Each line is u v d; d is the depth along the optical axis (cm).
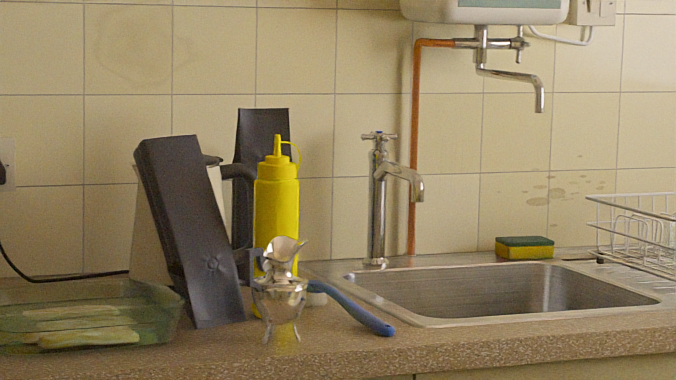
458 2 242.2
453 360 201.4
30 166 236.9
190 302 206.8
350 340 200.7
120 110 241.5
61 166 238.9
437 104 264.6
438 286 255.4
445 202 267.8
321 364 193.5
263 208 209.4
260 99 251.0
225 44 247.3
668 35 282.4
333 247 260.0
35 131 236.5
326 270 248.9
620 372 217.6
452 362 201.4
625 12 277.9
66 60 237.0
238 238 234.3
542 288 262.6
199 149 214.8
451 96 265.6
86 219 241.6
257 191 210.0
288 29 251.4
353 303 212.0
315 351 194.2
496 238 267.8
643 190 284.7
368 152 252.9
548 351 207.4
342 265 253.7
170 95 244.6
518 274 261.6
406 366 198.6
